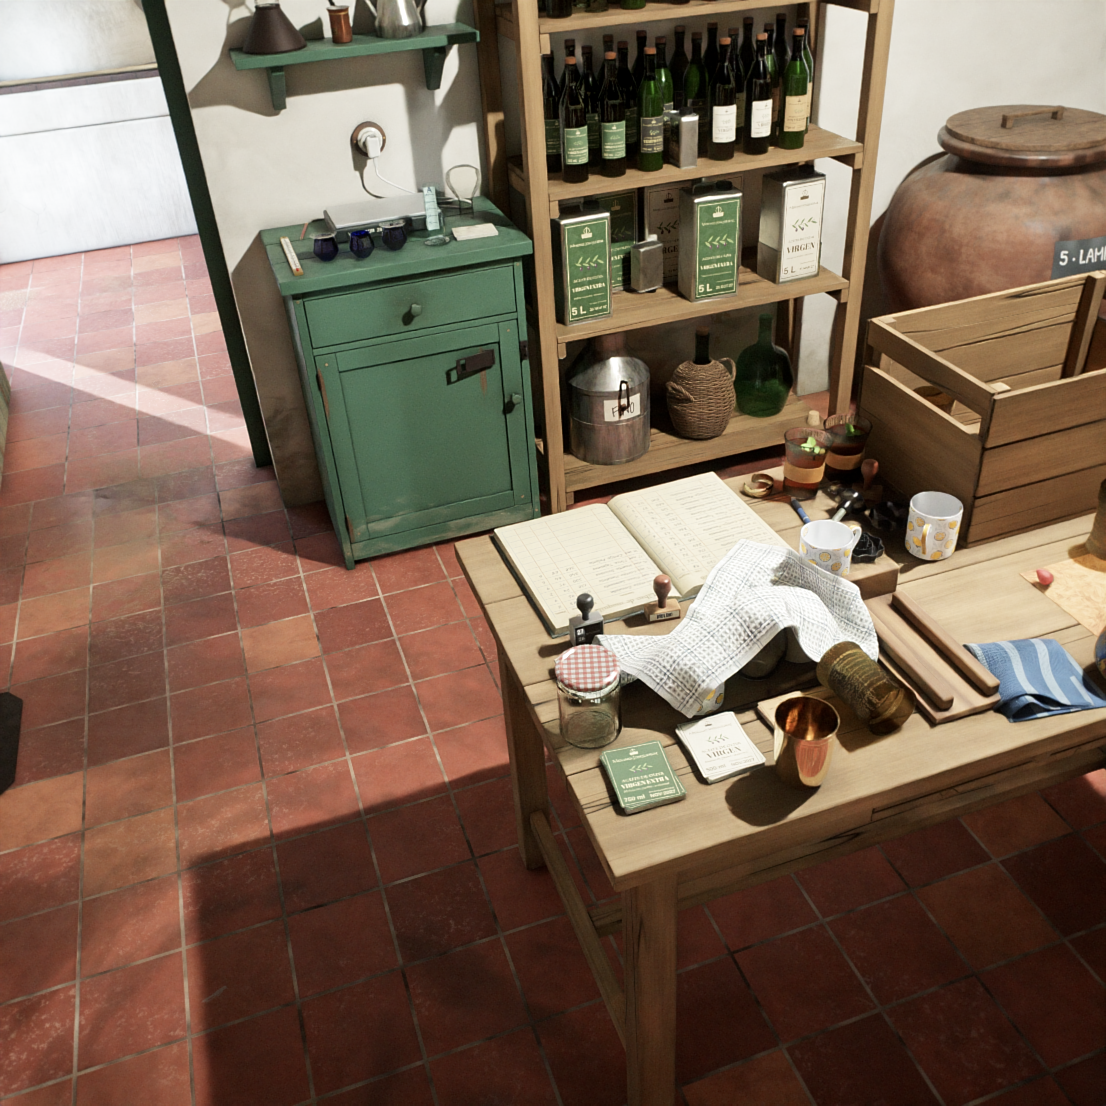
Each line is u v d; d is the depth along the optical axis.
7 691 2.795
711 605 1.663
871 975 1.984
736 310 3.643
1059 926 2.047
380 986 2.023
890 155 3.523
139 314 4.978
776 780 1.362
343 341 2.785
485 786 2.426
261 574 3.172
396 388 2.912
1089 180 2.991
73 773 2.534
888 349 1.821
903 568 1.718
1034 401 1.625
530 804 2.116
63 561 3.290
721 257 3.095
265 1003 2.007
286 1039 1.945
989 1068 1.828
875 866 2.185
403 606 3.002
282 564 3.209
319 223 3.007
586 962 2.040
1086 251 2.940
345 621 2.961
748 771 1.378
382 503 3.087
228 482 3.635
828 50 3.263
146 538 3.372
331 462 2.957
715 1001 1.959
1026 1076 1.813
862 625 1.560
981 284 3.022
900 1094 1.800
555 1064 1.877
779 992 1.966
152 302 5.098
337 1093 1.856
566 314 3.039
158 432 3.972
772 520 1.854
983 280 3.015
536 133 2.681
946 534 1.699
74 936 2.155
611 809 1.338
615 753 1.402
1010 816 2.271
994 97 3.537
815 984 1.976
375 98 2.912
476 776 2.453
